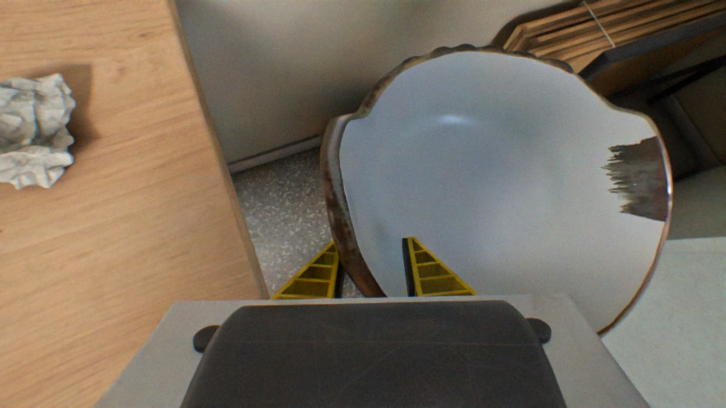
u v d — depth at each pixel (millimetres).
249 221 982
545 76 173
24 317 245
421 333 56
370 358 52
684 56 1048
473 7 675
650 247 179
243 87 648
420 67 154
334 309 63
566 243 196
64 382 237
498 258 192
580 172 196
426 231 182
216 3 451
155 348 76
